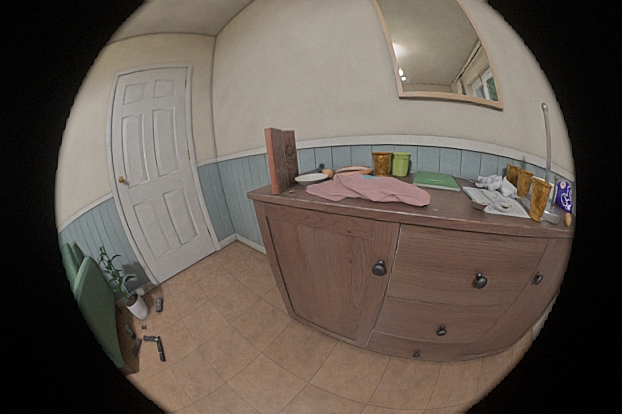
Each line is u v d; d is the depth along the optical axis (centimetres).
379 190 32.6
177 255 110.1
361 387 33.8
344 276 42.6
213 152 138.3
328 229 39.0
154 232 91.0
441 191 34.8
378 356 48.9
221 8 51.5
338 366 47.6
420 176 47.1
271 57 74.0
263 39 70.9
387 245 31.7
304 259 49.4
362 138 65.1
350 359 50.6
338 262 42.0
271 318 78.7
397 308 35.0
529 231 10.1
